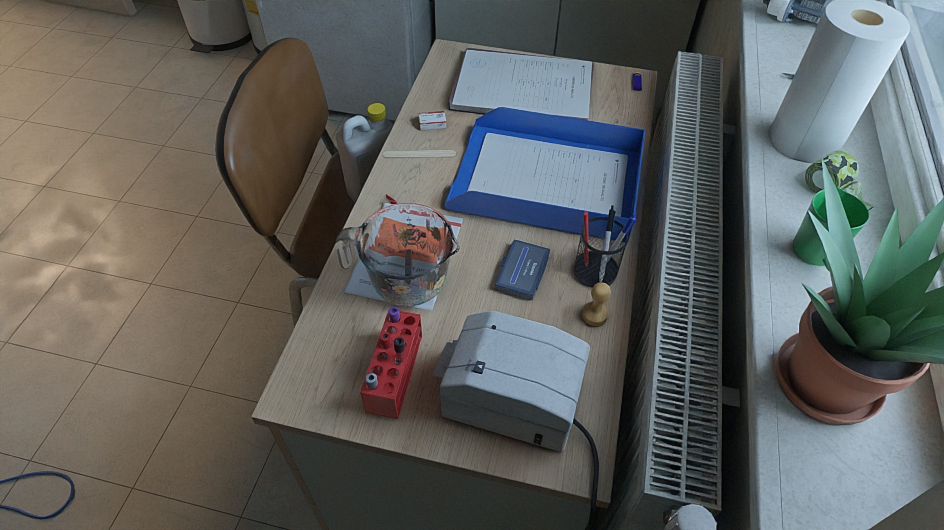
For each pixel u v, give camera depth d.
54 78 2.762
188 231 2.234
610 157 1.360
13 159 2.450
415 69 2.413
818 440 0.771
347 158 1.555
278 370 1.053
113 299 2.055
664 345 0.973
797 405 0.789
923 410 0.796
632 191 1.304
